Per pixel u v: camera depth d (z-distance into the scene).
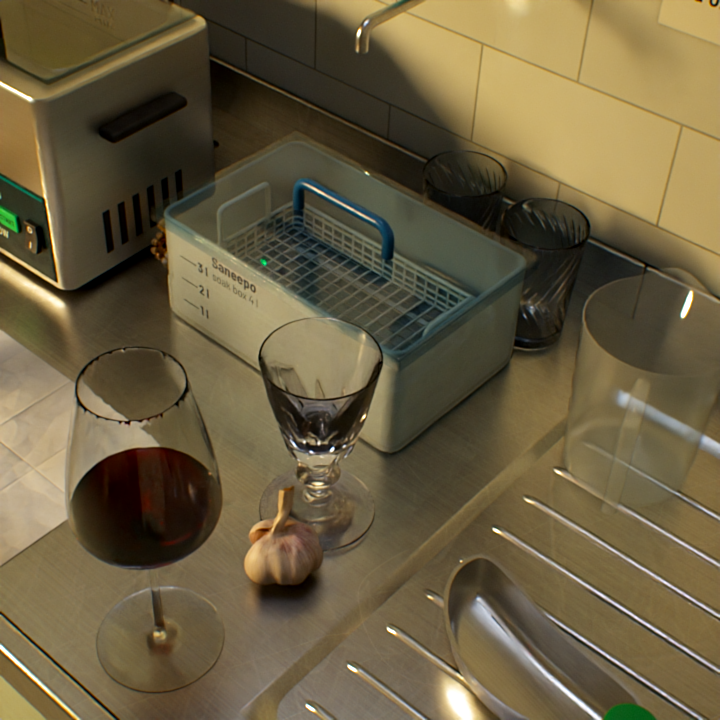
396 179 1.232
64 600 0.858
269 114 1.317
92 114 1.021
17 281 1.128
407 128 1.193
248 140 1.324
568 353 1.072
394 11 0.912
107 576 0.875
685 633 0.859
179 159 1.134
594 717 0.801
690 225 1.023
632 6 0.959
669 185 1.017
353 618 0.856
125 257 1.137
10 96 0.991
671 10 0.935
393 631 0.852
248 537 0.905
